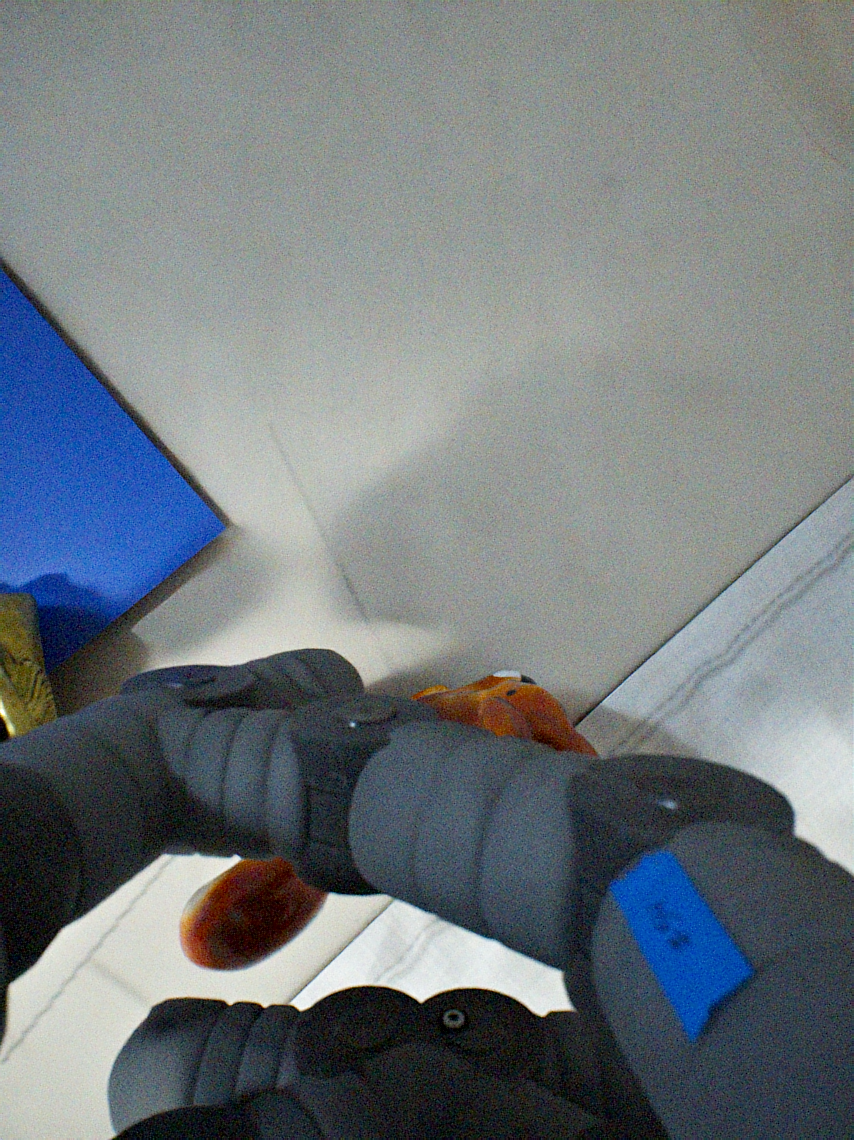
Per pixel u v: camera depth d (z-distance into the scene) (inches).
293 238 6.05
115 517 5.84
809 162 6.76
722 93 6.59
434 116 6.19
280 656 4.36
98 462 5.80
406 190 6.18
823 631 7.01
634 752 6.76
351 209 6.12
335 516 6.24
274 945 4.42
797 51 6.68
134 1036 3.57
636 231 6.53
